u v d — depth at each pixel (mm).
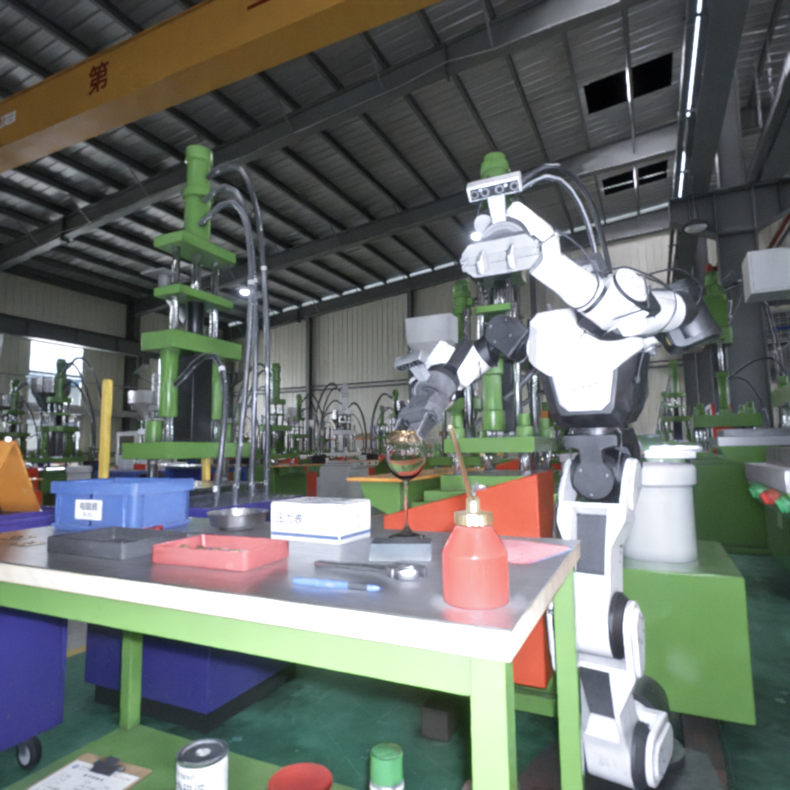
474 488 711
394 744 1060
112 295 19173
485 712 587
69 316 17941
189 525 1402
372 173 13582
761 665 2479
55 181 12459
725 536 5071
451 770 1704
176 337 2289
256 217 2462
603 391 1276
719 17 4350
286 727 1980
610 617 1174
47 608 929
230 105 10552
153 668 2041
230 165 2506
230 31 5631
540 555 934
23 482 1832
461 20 9221
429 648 610
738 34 4533
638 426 16870
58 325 16929
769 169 6773
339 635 681
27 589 957
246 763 1370
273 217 14827
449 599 661
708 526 5137
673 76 11189
